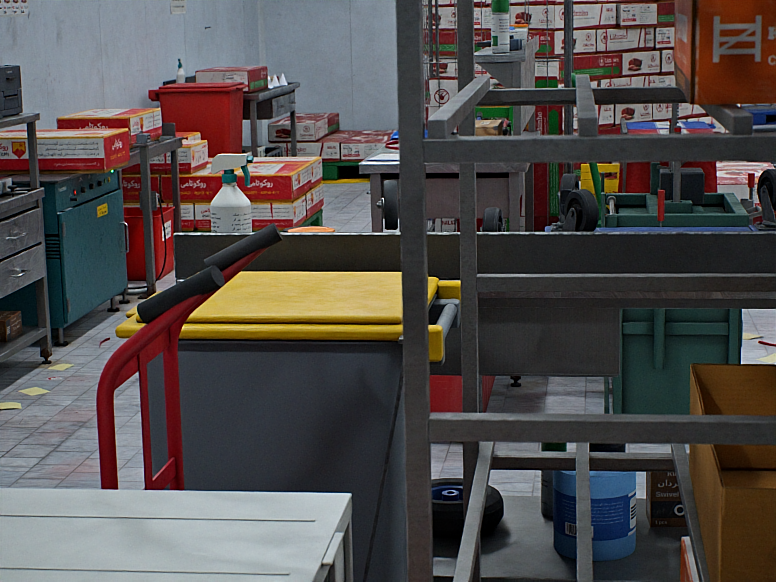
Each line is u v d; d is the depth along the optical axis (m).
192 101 10.412
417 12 1.519
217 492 2.024
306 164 9.568
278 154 12.186
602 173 5.684
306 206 9.495
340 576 1.977
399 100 1.537
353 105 14.121
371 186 5.882
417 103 1.536
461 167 2.371
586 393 5.833
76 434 5.435
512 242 3.237
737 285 2.355
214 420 2.778
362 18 13.961
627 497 3.493
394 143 6.580
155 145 8.333
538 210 8.063
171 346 2.494
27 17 8.388
